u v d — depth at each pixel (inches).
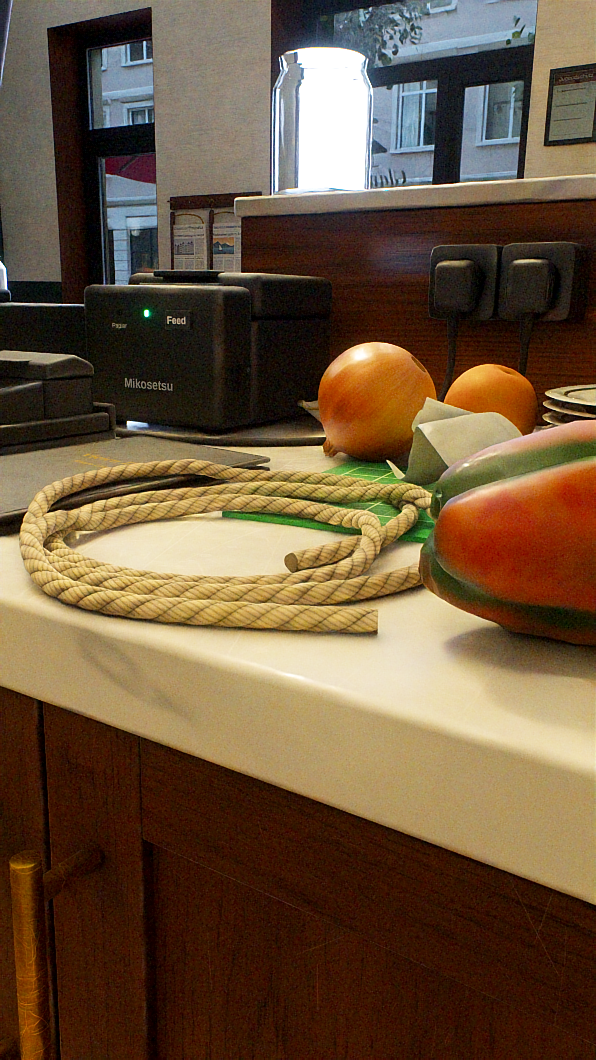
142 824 14.03
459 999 11.63
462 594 11.41
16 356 26.26
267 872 12.72
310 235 37.06
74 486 18.57
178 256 233.78
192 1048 14.81
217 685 11.44
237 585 13.08
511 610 11.32
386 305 35.79
